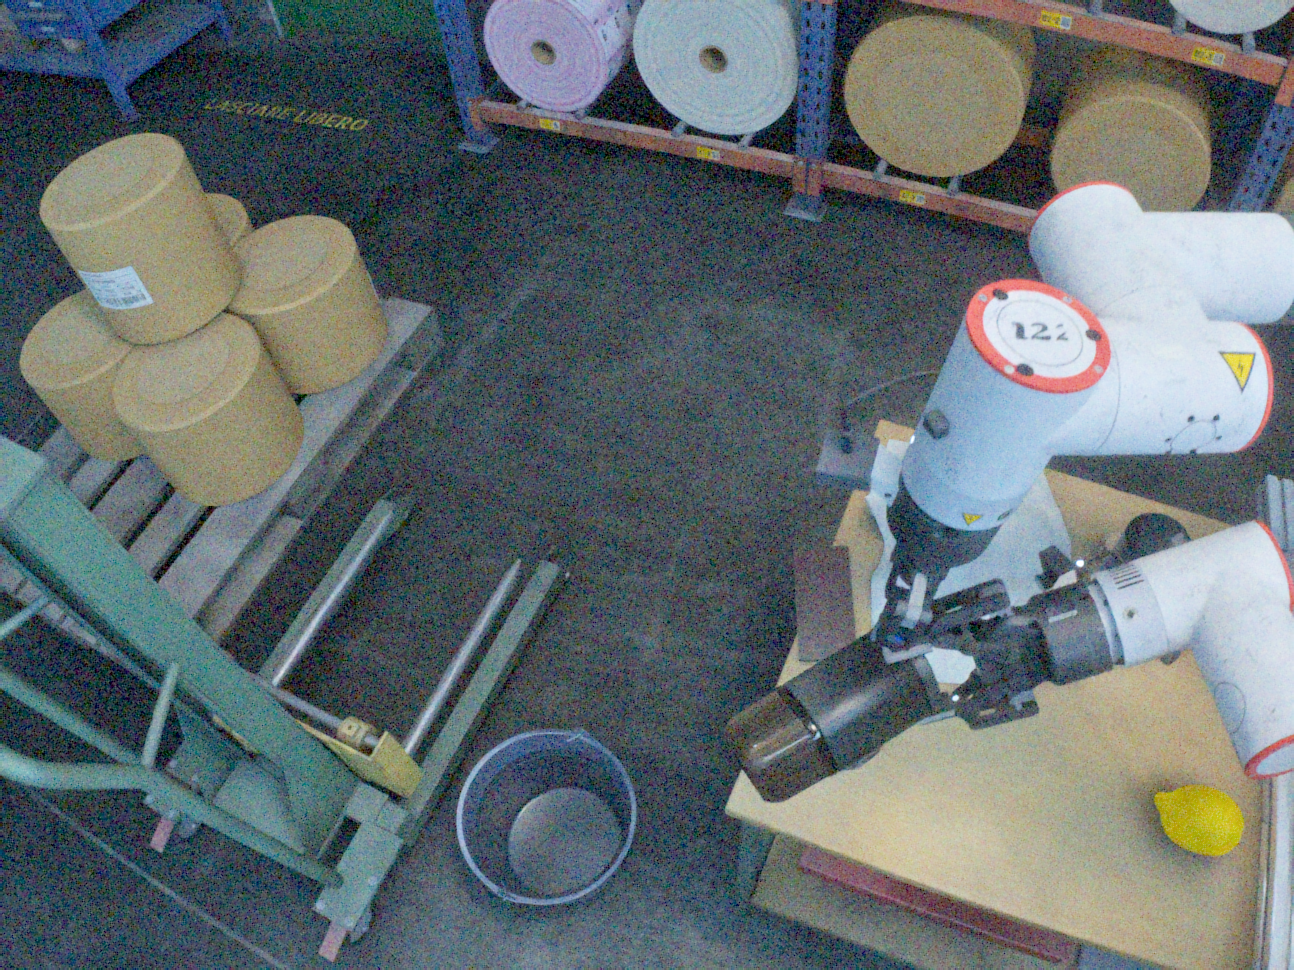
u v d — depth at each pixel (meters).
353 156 3.196
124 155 1.846
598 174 2.987
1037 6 1.983
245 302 2.063
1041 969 1.305
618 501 2.188
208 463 1.957
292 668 1.840
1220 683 0.589
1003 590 0.661
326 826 1.586
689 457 2.250
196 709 1.543
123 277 1.821
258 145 3.320
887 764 0.992
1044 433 0.465
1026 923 0.881
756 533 2.104
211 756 1.615
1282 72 1.810
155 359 1.971
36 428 2.511
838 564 1.145
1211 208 2.470
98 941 1.624
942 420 0.495
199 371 1.933
